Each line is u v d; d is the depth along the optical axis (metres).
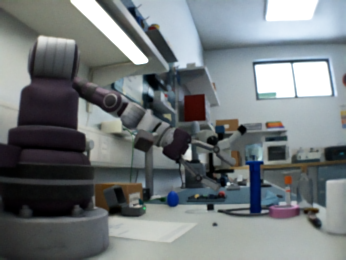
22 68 0.513
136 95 1.133
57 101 0.306
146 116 0.476
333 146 2.875
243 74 3.643
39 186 0.259
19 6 0.433
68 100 0.318
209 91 2.398
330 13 2.635
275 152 3.040
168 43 1.374
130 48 0.631
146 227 0.449
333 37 3.194
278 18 2.817
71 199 0.281
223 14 2.862
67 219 0.262
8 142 0.286
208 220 0.511
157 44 1.370
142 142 0.385
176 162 1.600
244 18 2.929
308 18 2.748
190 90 2.362
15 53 0.490
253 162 0.557
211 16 2.911
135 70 0.760
